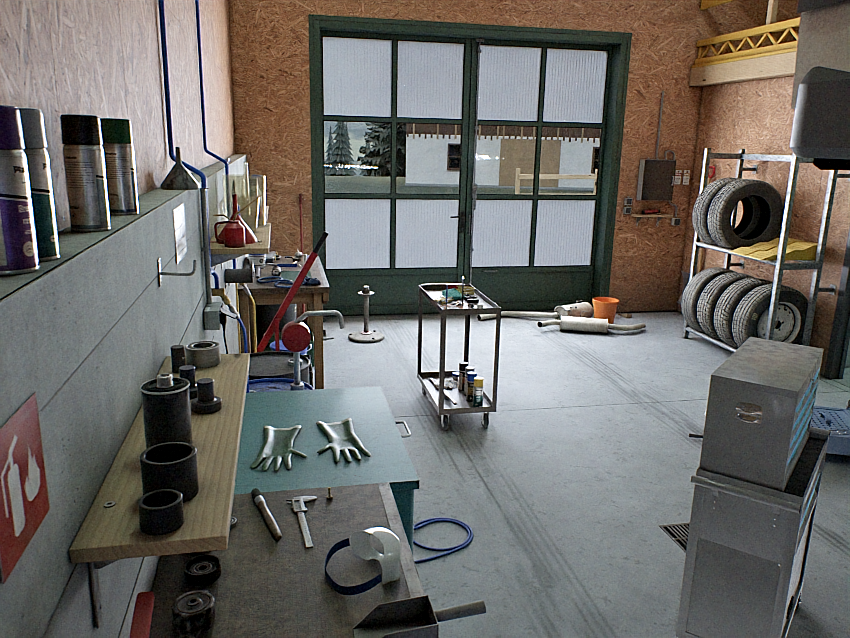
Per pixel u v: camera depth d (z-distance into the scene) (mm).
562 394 5260
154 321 1608
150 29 2249
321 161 6759
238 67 6406
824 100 1319
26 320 801
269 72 6469
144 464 1031
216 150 4547
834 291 5672
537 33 6872
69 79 1346
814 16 1352
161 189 2242
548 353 6272
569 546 3283
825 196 5745
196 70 3533
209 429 1314
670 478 3975
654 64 7188
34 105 1146
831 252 5699
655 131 7370
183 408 1186
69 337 959
